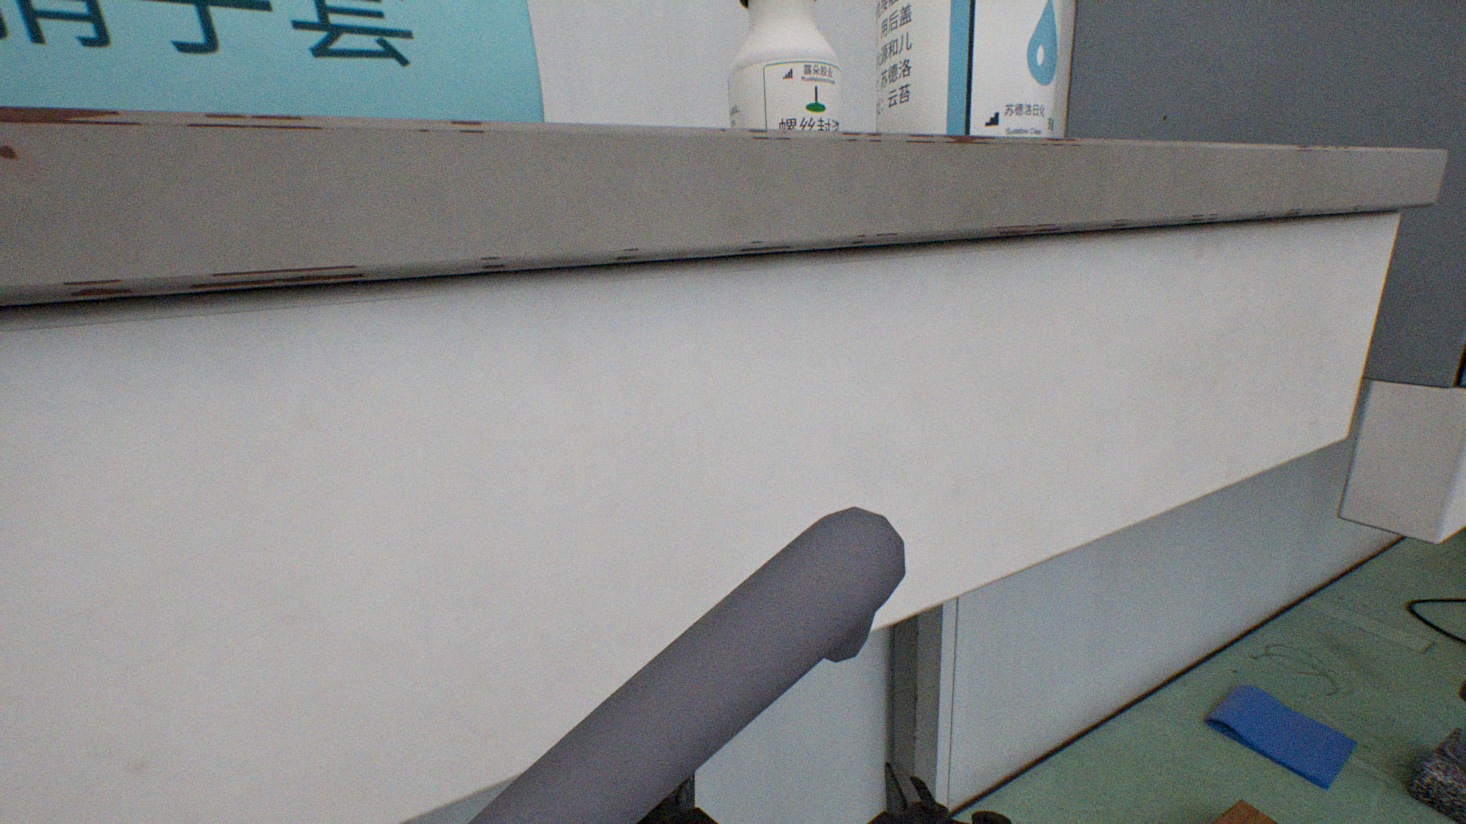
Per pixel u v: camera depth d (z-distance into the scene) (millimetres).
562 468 98
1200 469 194
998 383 141
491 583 97
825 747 532
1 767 75
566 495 100
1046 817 622
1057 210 126
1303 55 350
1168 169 139
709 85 353
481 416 91
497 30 119
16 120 58
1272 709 730
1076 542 171
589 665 109
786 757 512
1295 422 218
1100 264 148
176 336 73
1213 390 186
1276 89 364
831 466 124
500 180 78
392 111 114
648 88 338
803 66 168
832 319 116
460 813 388
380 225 73
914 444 133
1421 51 308
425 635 95
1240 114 382
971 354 135
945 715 602
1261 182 158
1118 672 745
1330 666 803
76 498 72
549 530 100
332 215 71
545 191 80
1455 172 305
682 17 337
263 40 103
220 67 101
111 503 74
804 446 120
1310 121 352
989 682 624
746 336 108
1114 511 177
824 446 122
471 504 93
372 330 82
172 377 74
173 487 76
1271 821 571
